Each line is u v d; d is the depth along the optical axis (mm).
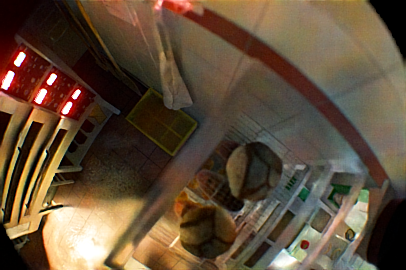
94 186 2109
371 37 186
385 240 386
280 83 426
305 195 1308
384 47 175
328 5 206
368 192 581
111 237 2058
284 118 705
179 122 2202
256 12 345
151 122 2049
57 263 1946
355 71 281
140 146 2175
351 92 336
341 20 212
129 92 2225
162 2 503
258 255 2109
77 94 1243
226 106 416
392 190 408
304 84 453
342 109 408
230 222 660
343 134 486
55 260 1949
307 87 454
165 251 2076
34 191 1136
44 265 1912
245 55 528
